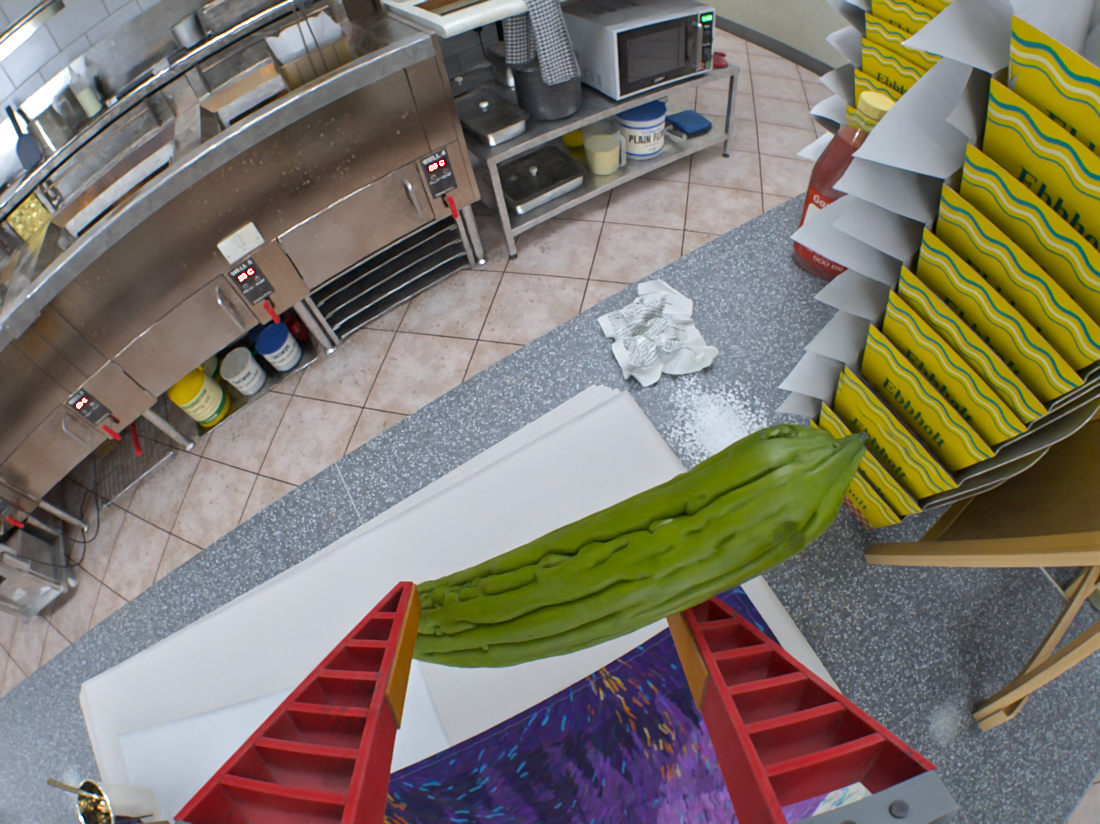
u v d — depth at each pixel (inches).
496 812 14.15
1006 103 5.84
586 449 20.42
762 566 4.58
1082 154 4.96
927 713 13.90
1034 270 7.04
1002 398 9.34
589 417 21.07
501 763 15.03
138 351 48.10
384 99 46.28
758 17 100.41
